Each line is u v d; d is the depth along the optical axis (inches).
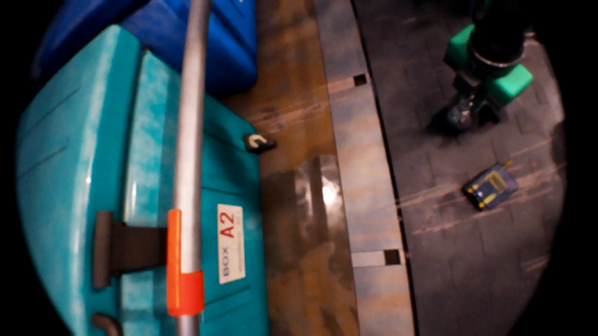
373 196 18.82
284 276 20.00
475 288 14.65
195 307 9.08
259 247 20.49
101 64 10.64
